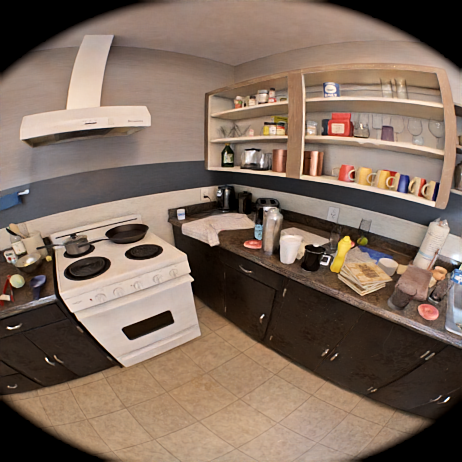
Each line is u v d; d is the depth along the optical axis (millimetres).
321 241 1163
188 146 1410
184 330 1226
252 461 396
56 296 637
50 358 653
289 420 700
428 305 538
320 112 1022
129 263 908
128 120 761
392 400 571
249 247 1077
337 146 1061
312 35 595
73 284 713
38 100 590
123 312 872
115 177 1177
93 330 783
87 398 714
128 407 734
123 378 961
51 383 652
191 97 1213
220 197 1587
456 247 725
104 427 520
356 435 471
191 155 1462
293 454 424
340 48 644
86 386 811
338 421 626
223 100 1362
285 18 438
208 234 1226
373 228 1093
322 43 678
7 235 806
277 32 620
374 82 660
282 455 427
